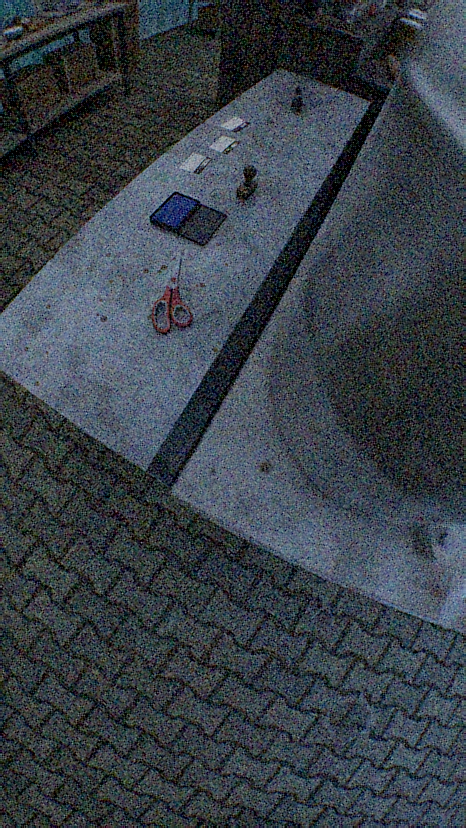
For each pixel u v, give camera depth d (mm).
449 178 90
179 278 688
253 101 1039
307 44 1137
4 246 1774
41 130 2302
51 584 1107
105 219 748
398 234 123
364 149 554
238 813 702
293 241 1229
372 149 149
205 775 792
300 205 807
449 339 109
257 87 1097
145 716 904
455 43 72
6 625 1009
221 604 1127
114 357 608
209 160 861
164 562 1187
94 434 548
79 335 621
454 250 96
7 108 1985
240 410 335
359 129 1270
